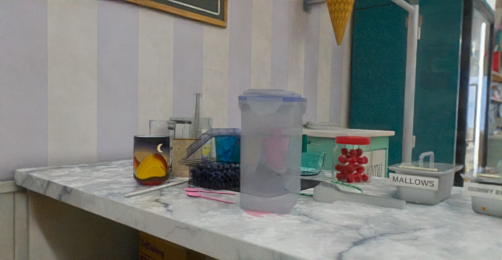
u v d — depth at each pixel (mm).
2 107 1030
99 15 1221
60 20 1131
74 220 1167
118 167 1138
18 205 1067
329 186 776
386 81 2377
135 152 867
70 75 1162
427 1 2213
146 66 1362
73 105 1173
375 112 2427
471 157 2678
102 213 753
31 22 1073
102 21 1229
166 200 731
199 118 1109
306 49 2138
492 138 4240
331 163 1565
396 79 2338
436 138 2200
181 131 1318
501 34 6566
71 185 851
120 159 1304
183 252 1113
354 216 649
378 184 964
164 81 1424
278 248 485
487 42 2602
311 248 488
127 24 1297
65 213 1145
